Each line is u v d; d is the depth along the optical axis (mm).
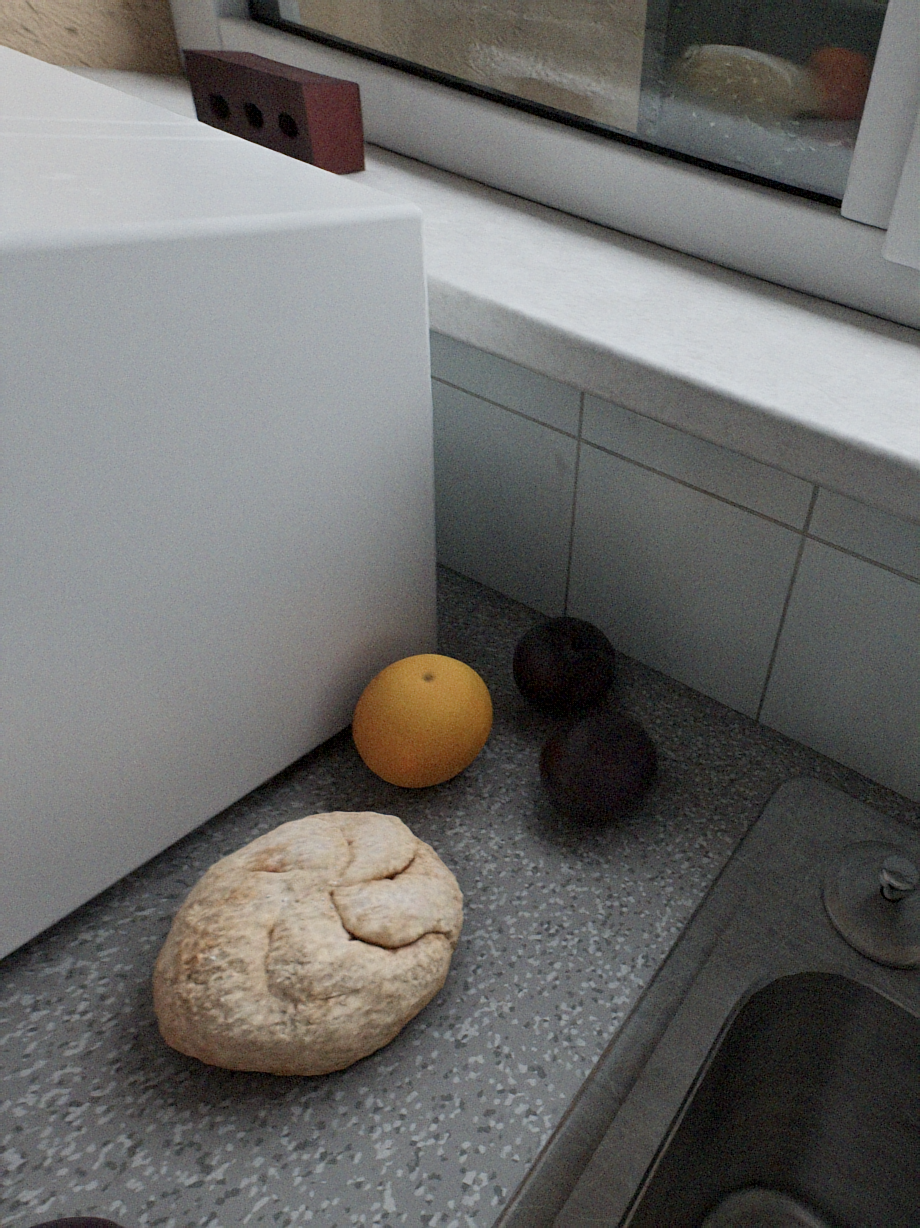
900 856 425
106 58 676
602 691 486
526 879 409
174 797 370
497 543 569
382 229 347
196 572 334
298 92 527
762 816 461
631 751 425
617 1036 355
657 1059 352
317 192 344
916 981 401
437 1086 333
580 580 547
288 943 320
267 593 367
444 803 437
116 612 313
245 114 544
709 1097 378
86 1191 297
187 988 313
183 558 327
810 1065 430
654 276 523
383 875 350
